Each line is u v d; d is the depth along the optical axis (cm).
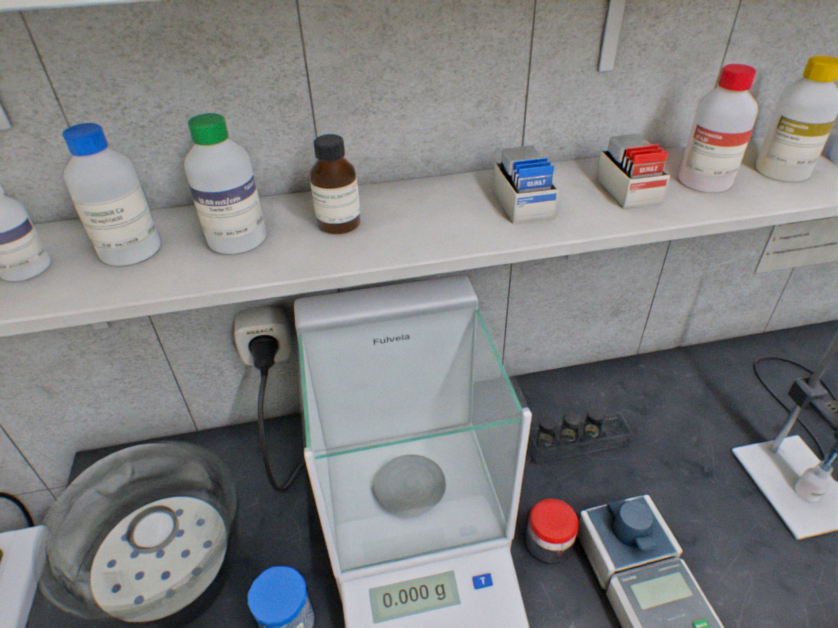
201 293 57.4
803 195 69.2
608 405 96.4
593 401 97.1
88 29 57.0
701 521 80.7
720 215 66.3
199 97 63.0
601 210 67.5
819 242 97.0
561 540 73.1
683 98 75.3
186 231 65.7
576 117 73.8
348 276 59.6
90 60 58.7
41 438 88.5
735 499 83.2
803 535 78.1
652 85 73.2
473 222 66.1
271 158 68.8
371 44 63.3
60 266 61.1
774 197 69.0
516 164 64.1
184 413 91.5
